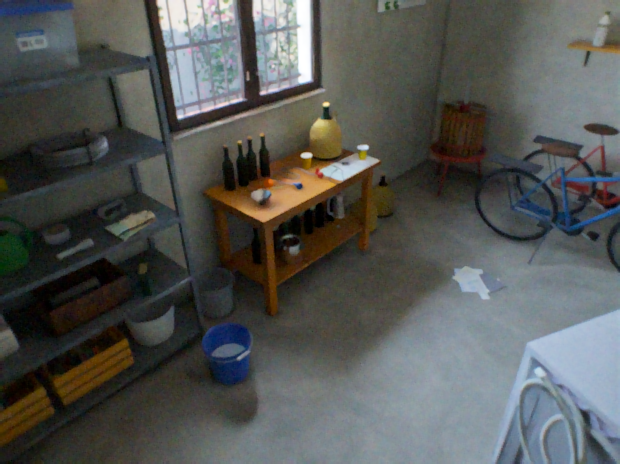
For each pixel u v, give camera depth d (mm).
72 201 2466
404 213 4398
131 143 2305
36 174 2002
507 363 2824
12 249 2048
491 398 2609
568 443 1691
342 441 2393
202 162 3017
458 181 4973
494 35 4419
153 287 2609
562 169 3362
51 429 2341
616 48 3694
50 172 2019
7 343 2158
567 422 1607
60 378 2355
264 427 2467
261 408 2568
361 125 4210
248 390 2672
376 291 3419
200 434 2435
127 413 2549
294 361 2854
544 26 4107
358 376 2751
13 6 1736
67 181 1963
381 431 2440
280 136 3474
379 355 2889
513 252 3829
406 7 4060
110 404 2600
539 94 4361
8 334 2151
